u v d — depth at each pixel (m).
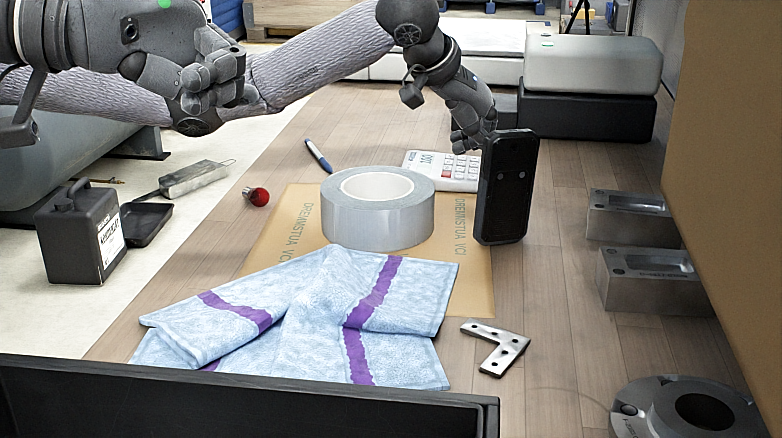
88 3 0.466
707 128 0.514
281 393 0.402
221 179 3.241
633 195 0.838
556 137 1.112
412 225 0.790
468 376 0.601
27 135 0.512
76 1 0.465
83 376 0.416
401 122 1.194
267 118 4.022
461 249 0.797
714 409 0.538
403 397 0.395
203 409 0.415
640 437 0.520
